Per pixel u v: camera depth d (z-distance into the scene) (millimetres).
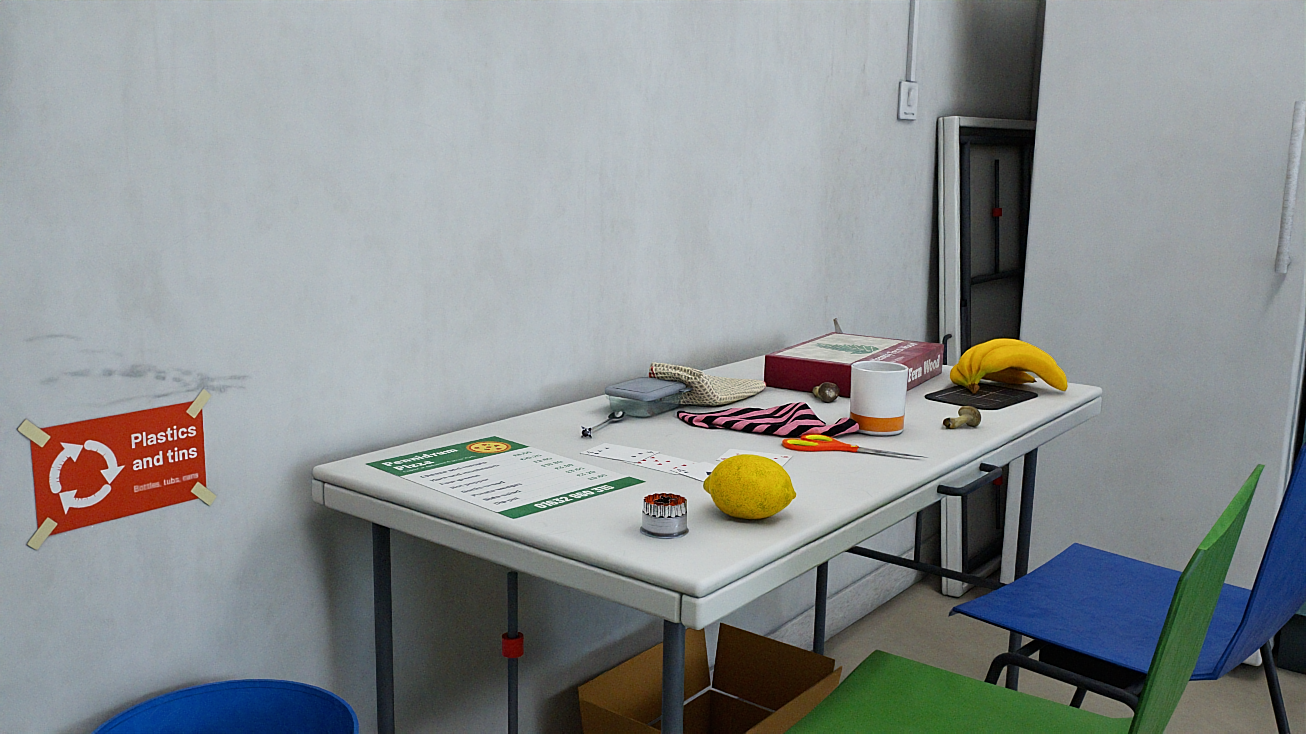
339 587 1603
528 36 1748
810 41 2375
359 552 1622
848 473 1500
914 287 2908
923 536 3155
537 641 1947
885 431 1685
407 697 1730
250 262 1428
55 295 1248
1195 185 2511
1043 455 2798
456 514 1326
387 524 1405
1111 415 2687
